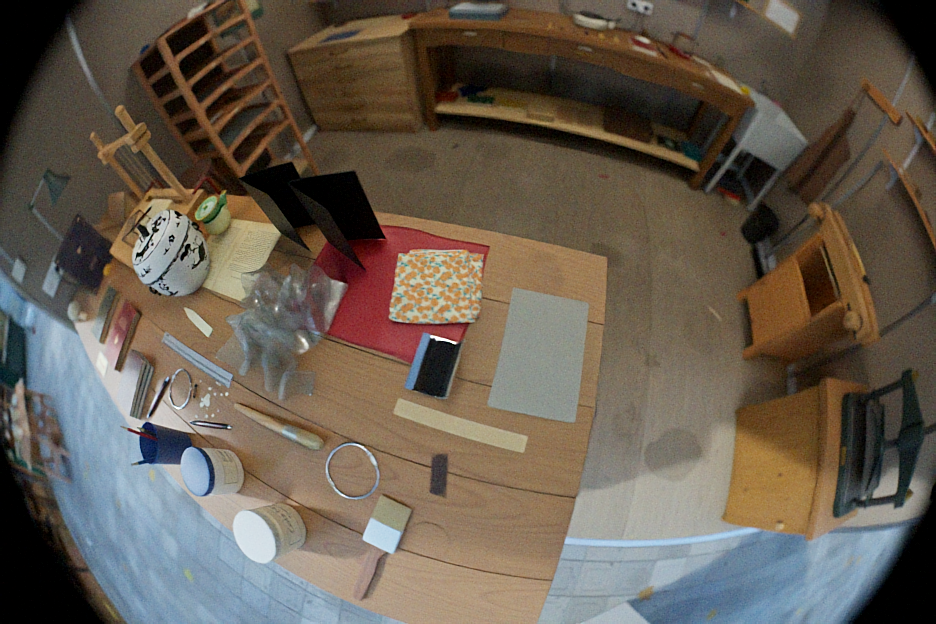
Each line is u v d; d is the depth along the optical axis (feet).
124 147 2.228
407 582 1.008
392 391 1.459
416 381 1.455
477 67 6.809
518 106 6.435
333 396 1.439
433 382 1.474
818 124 3.046
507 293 1.700
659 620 2.303
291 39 4.949
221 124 3.325
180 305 1.676
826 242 2.577
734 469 3.380
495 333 1.596
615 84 6.174
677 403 4.070
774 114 4.356
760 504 2.354
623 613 2.353
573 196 5.975
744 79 4.337
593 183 6.173
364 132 7.188
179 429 1.260
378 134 7.100
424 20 4.426
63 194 1.191
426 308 1.623
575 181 6.186
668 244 5.454
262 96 5.043
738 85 3.894
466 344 1.570
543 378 1.472
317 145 7.065
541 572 1.034
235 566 2.647
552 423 1.382
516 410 1.403
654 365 4.376
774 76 3.720
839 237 2.298
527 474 1.273
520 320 1.613
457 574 1.039
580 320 1.608
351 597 0.936
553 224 5.629
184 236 1.431
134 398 1.205
